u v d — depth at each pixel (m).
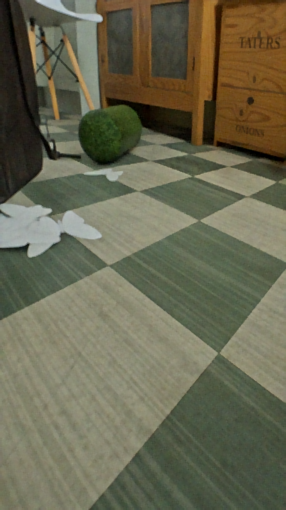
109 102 1.807
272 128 1.194
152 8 1.349
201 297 0.364
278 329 0.330
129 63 1.549
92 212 0.548
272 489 0.187
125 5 1.450
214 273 0.417
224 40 1.235
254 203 0.721
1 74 0.469
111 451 0.194
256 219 0.626
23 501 0.158
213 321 0.328
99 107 1.833
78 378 0.240
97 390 0.233
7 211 0.447
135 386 0.242
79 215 0.528
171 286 0.376
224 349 0.294
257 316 0.346
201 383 0.255
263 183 0.906
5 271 0.351
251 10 1.125
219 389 0.252
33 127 0.660
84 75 1.687
